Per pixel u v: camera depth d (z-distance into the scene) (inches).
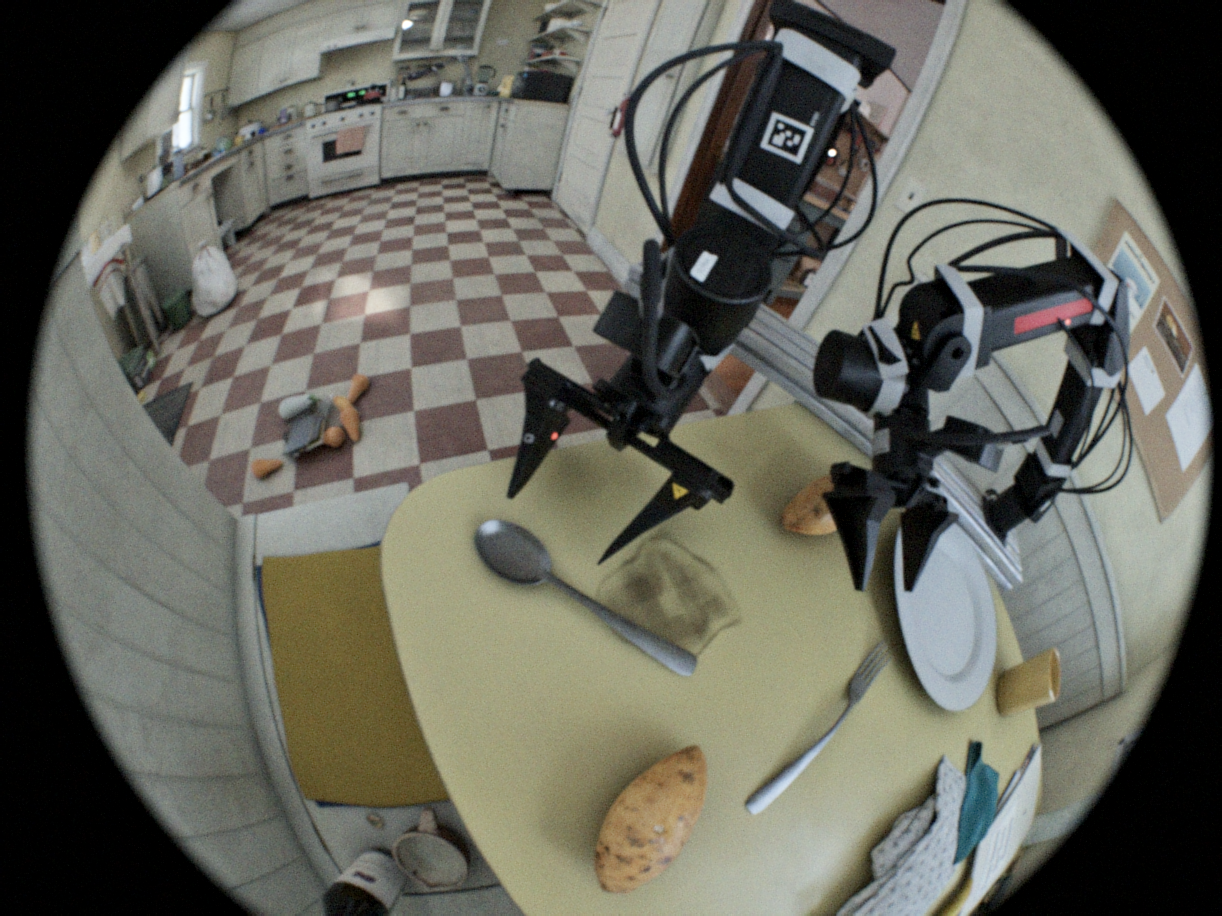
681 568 10.82
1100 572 10.28
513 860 4.72
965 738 7.90
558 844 5.30
